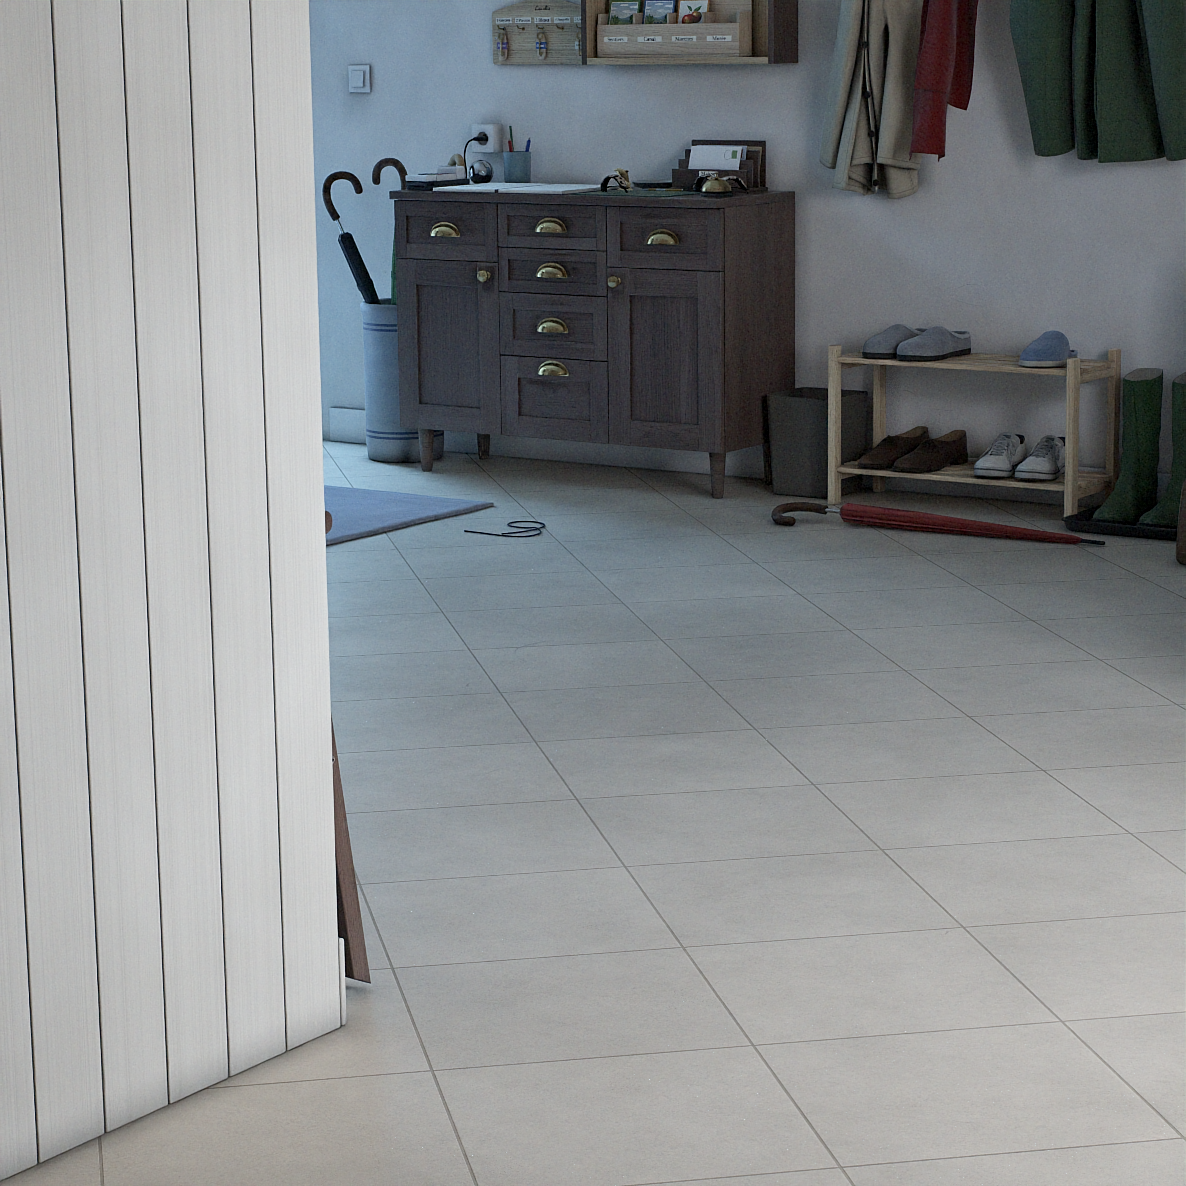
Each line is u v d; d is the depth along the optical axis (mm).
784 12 7730
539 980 3838
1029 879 4263
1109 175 7366
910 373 7780
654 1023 3666
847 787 4791
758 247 7718
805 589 6485
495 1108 3384
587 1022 3673
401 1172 3198
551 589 6523
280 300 3431
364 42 8628
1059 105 7256
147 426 3262
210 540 3370
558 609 6296
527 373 7979
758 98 7903
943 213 7646
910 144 7532
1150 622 6080
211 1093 3444
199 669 3375
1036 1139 3270
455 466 8389
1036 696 5423
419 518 7437
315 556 3531
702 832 4534
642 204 7652
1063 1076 3464
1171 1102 3377
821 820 4594
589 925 4071
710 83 7981
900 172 7601
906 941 3982
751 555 6912
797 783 4821
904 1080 3457
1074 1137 3274
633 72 8115
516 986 3815
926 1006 3717
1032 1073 3475
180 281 3284
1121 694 5431
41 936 3201
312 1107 3395
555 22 8214
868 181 7666
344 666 5757
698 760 4981
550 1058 3546
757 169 7846
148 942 3348
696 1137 3288
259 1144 3284
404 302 8178
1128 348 7414
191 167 3281
